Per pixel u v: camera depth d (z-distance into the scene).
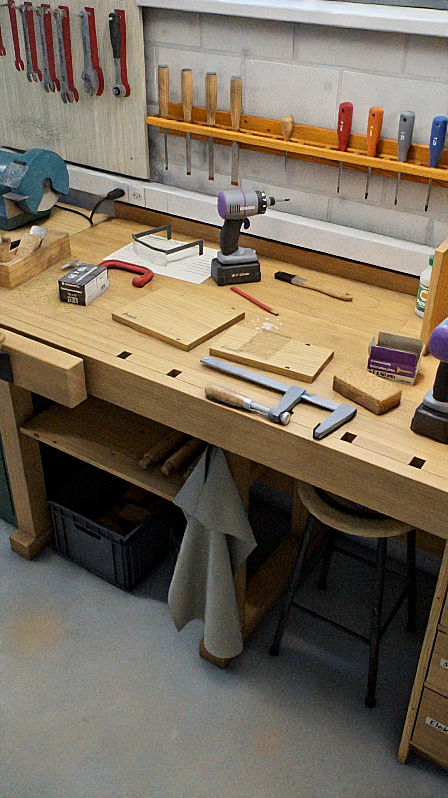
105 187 2.207
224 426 1.474
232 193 1.792
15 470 2.185
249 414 1.431
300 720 1.879
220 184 2.043
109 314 1.759
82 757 1.795
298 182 1.911
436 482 1.273
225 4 1.758
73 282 1.771
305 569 2.291
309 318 1.753
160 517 2.220
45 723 1.866
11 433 2.104
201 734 1.845
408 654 2.043
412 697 1.662
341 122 1.711
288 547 2.283
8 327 1.711
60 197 2.399
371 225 1.856
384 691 1.949
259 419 1.418
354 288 1.887
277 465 1.444
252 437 1.446
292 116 1.790
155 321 1.695
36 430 2.071
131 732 1.848
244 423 1.440
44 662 2.010
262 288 1.882
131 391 1.579
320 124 1.808
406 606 2.179
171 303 1.769
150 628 2.104
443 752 1.688
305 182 1.901
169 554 2.337
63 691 1.939
